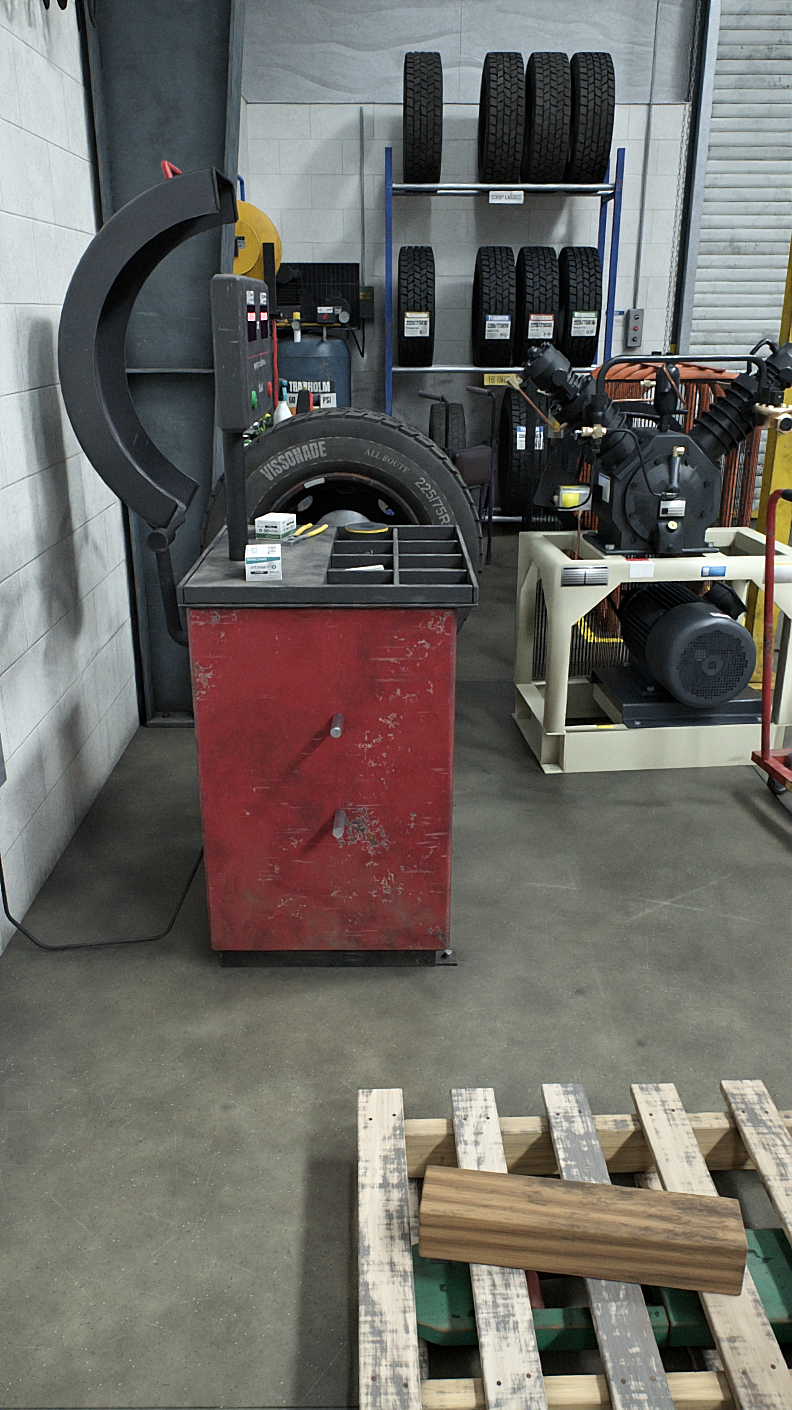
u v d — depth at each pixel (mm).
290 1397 1442
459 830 3017
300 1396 1444
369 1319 1411
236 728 2160
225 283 1883
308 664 2113
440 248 6911
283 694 2135
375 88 6722
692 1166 1664
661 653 3314
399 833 2247
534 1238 1458
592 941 2487
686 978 2349
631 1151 1781
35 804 2670
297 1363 1489
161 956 2427
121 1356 1499
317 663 2113
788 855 2881
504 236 6888
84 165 3104
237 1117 1943
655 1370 1343
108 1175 1812
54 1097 1992
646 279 6984
